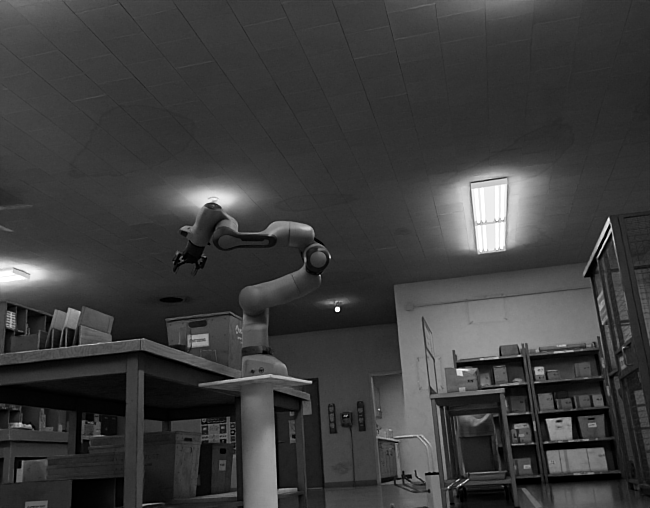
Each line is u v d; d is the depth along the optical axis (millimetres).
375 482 13308
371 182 7020
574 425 9877
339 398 13924
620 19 4614
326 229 8317
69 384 3064
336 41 4662
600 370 9946
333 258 9486
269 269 9817
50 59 4665
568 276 10462
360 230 8428
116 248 8533
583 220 8565
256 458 2725
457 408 6489
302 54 4785
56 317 2538
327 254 2891
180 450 3493
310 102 5417
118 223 7708
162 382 3184
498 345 10434
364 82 5182
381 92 5336
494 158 6635
